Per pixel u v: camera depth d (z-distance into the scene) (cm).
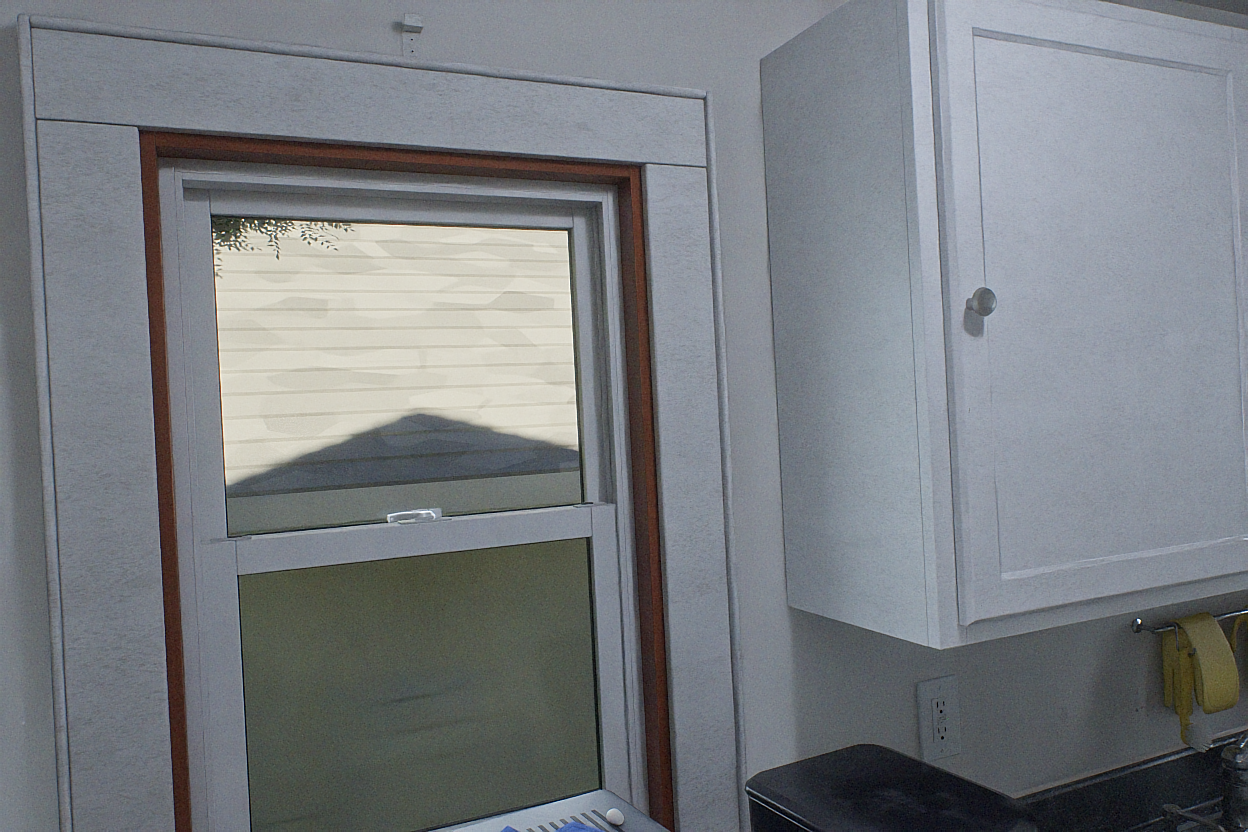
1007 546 106.9
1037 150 110.1
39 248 92.5
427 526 115.6
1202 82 123.0
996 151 107.4
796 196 125.0
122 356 96.1
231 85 100.9
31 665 93.9
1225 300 124.1
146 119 97.4
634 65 123.4
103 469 95.2
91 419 94.8
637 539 126.0
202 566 105.0
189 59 99.2
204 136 101.4
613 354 125.6
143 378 96.9
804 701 132.5
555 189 122.6
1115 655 159.2
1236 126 124.9
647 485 122.8
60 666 92.5
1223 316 123.8
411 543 114.8
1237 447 124.5
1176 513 119.1
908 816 92.4
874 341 112.0
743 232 129.9
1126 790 156.7
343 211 115.2
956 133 104.2
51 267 93.6
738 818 125.5
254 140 103.5
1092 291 113.5
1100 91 114.8
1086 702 156.1
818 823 92.5
